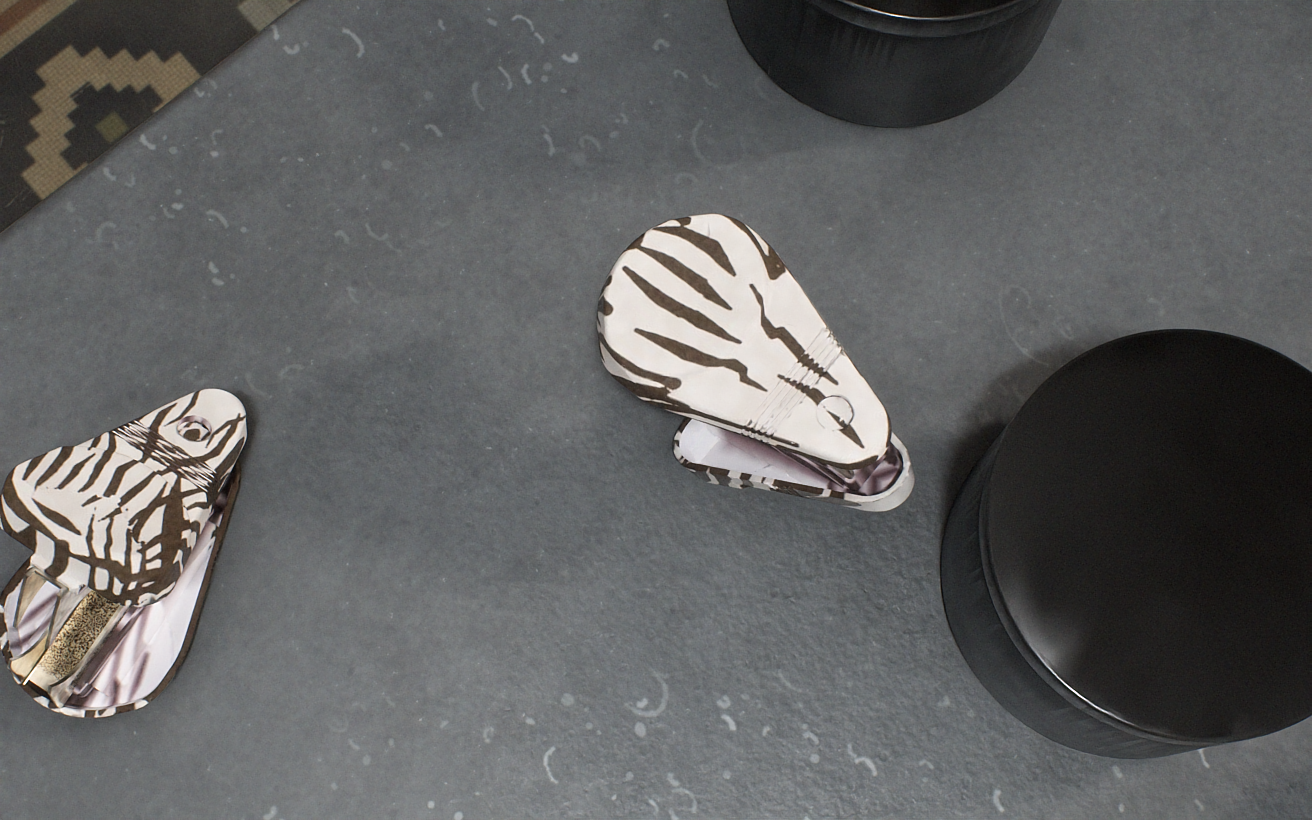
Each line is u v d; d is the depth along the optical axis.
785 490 0.395
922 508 0.416
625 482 0.418
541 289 0.429
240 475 0.416
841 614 0.411
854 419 0.369
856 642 0.409
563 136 0.438
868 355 0.425
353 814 0.401
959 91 0.420
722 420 0.371
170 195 0.435
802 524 0.416
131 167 0.436
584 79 0.441
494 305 0.428
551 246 0.431
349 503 0.417
